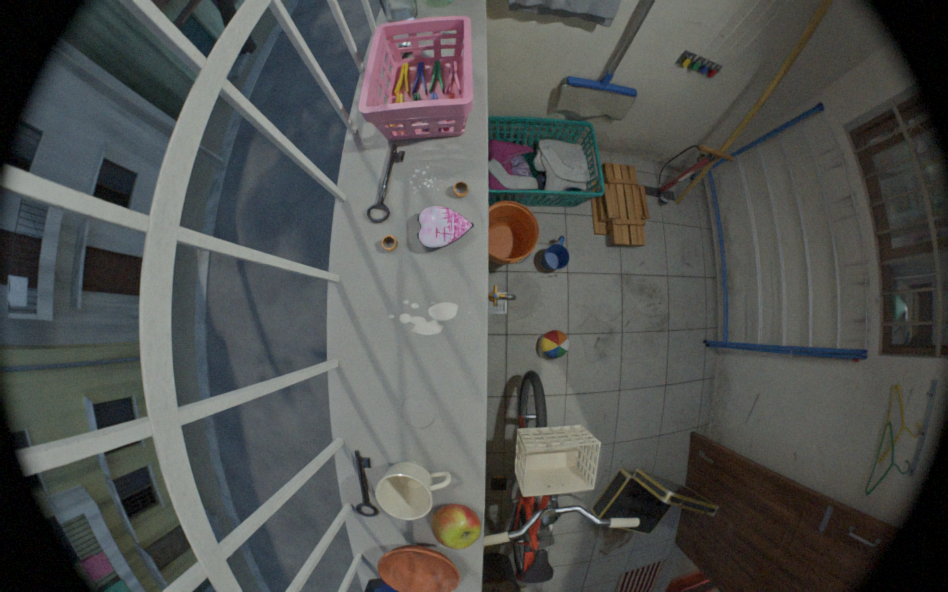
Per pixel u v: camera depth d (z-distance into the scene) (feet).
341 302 1.355
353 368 1.333
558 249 4.458
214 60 0.386
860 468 0.961
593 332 4.606
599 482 4.414
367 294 1.358
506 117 3.934
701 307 4.641
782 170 2.756
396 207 1.388
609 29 2.173
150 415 0.314
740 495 2.786
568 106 3.581
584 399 4.528
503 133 4.552
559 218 4.733
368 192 1.393
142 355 0.322
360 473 1.265
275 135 0.749
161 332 0.378
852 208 1.560
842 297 1.851
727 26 1.532
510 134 4.328
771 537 1.811
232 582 0.341
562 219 4.732
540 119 3.937
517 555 3.792
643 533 3.930
